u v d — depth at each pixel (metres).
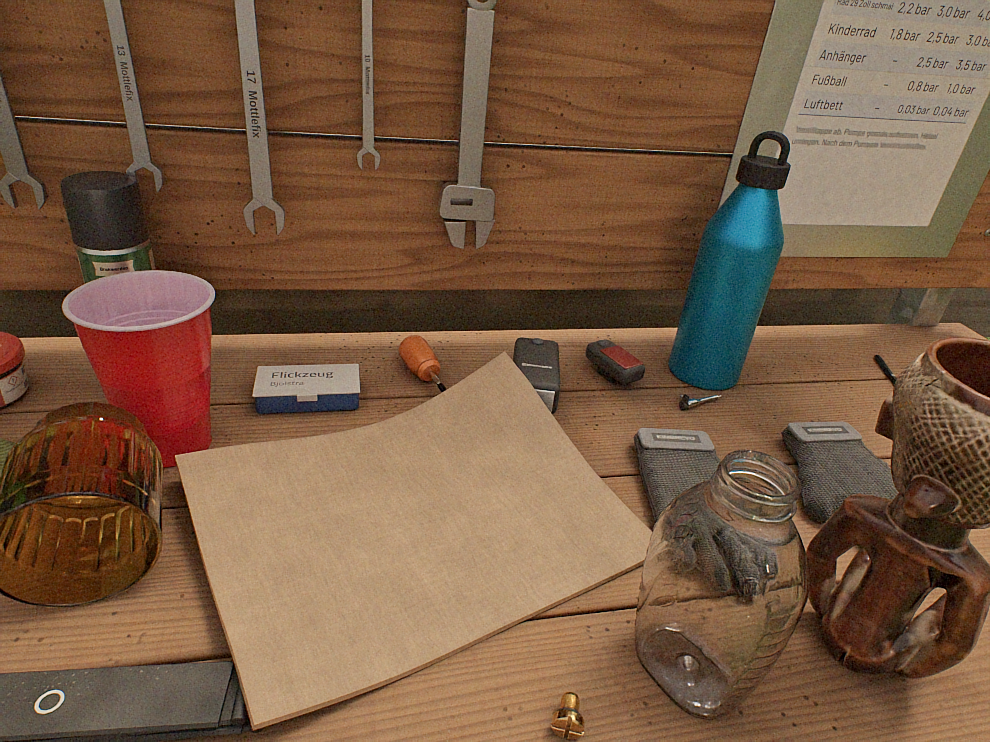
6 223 0.546
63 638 0.372
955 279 0.786
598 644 0.399
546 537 0.463
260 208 0.579
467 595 0.415
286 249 0.603
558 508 0.488
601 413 0.608
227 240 0.588
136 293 0.488
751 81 0.611
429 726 0.348
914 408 0.318
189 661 0.370
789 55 0.604
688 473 0.515
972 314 1.043
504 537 0.459
